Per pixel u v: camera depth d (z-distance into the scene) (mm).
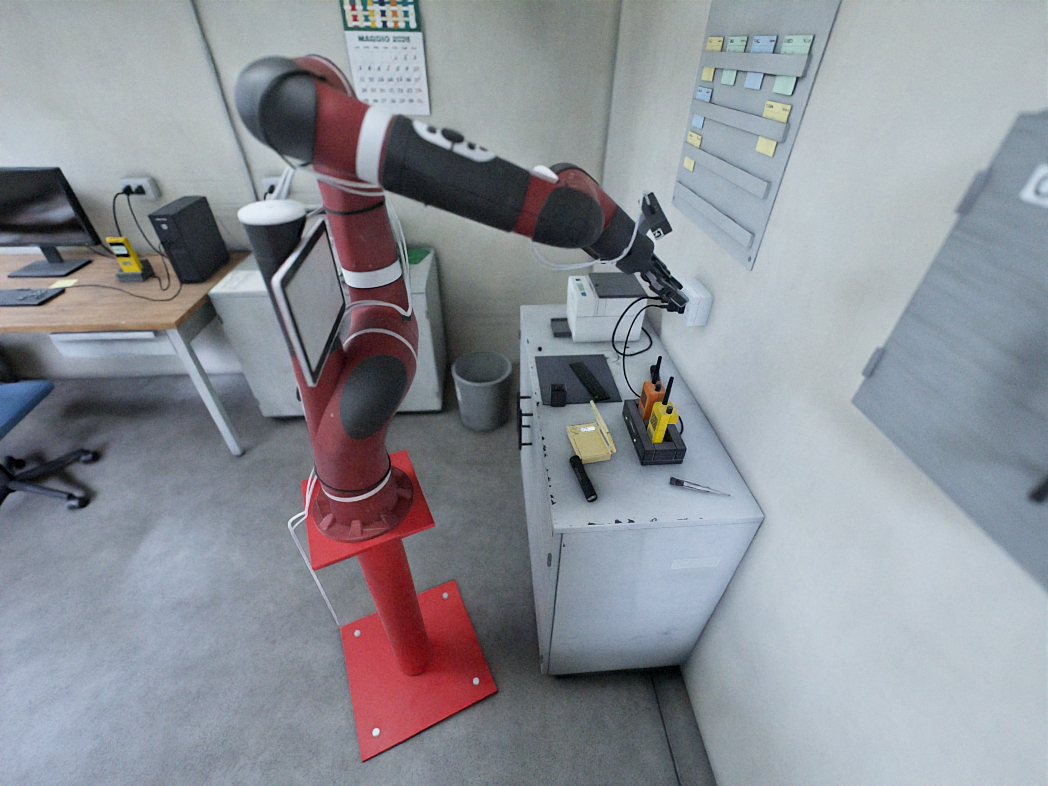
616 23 1845
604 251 796
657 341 1514
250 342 2048
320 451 806
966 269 456
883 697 677
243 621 1560
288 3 1733
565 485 1016
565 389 1200
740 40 973
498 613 1592
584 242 664
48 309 1763
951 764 577
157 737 1298
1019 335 413
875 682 691
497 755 1276
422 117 1993
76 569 1704
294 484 2042
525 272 2470
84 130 1929
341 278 1955
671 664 1404
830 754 793
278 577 1688
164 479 2055
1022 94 474
